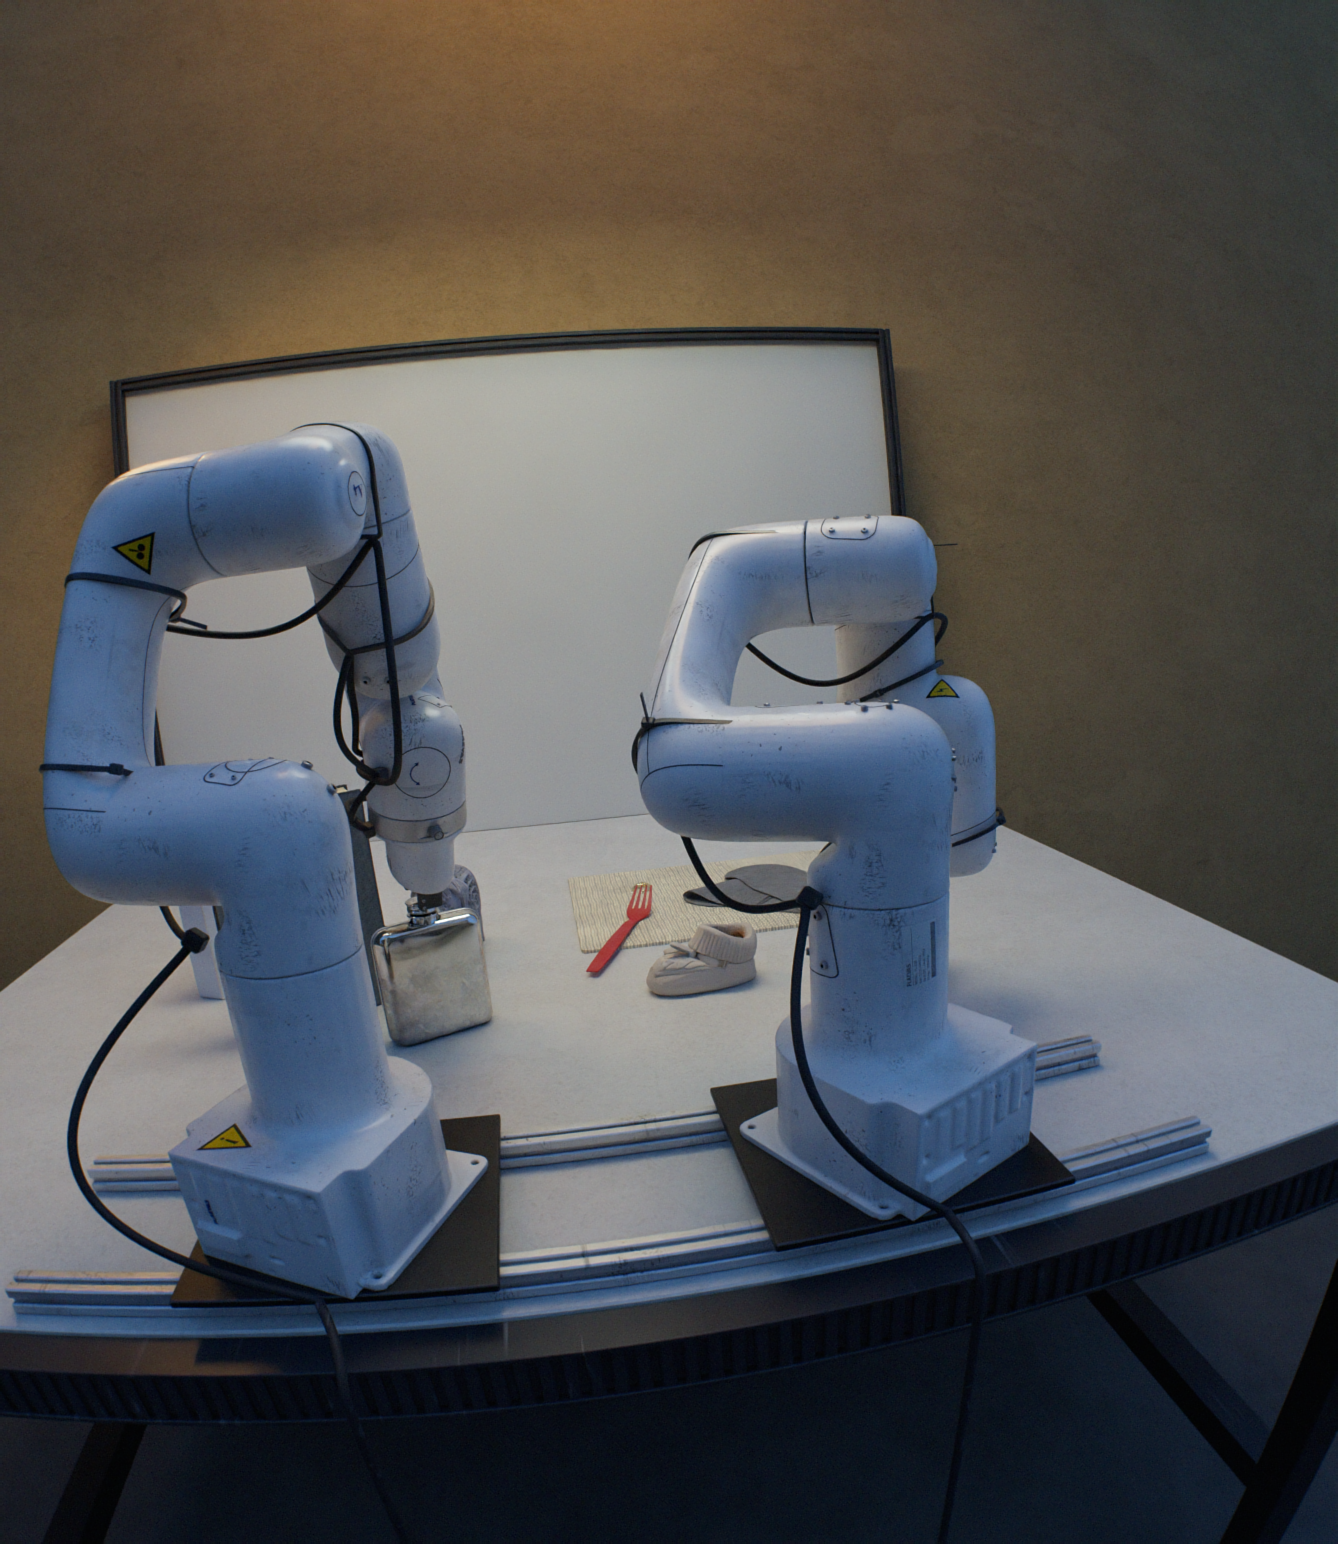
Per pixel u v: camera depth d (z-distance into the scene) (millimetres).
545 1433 1054
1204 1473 839
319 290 1386
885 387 1477
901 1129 447
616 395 1436
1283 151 1650
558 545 1467
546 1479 973
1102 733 1792
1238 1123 521
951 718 678
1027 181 1563
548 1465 997
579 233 1445
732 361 1453
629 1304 438
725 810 483
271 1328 414
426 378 1387
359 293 1399
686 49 1408
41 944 1482
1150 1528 781
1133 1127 540
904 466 1620
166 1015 826
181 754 1432
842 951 484
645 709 498
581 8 1361
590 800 1549
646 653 1519
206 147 1297
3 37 1167
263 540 469
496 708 1499
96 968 956
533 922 1059
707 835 503
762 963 890
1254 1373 977
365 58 1315
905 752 460
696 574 598
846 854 476
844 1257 458
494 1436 1049
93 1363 377
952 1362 1122
